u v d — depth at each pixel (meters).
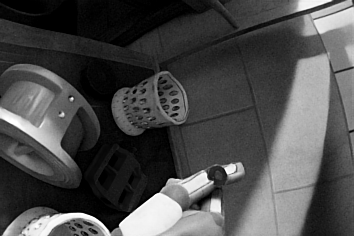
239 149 0.560
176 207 0.133
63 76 0.333
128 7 0.757
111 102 0.417
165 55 0.564
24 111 0.162
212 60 0.593
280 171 0.504
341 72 0.414
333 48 0.420
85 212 0.305
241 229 0.554
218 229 0.130
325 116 0.442
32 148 0.163
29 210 0.224
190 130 0.633
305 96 0.469
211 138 0.601
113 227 0.340
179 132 0.652
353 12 0.389
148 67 0.544
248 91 0.545
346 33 0.400
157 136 0.510
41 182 0.258
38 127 0.152
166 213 0.127
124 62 0.473
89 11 0.893
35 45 0.290
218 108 0.588
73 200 0.295
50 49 0.316
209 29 0.593
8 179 0.219
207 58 0.600
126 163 0.377
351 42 0.395
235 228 0.563
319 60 0.443
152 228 0.118
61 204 0.275
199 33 0.610
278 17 0.411
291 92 0.487
